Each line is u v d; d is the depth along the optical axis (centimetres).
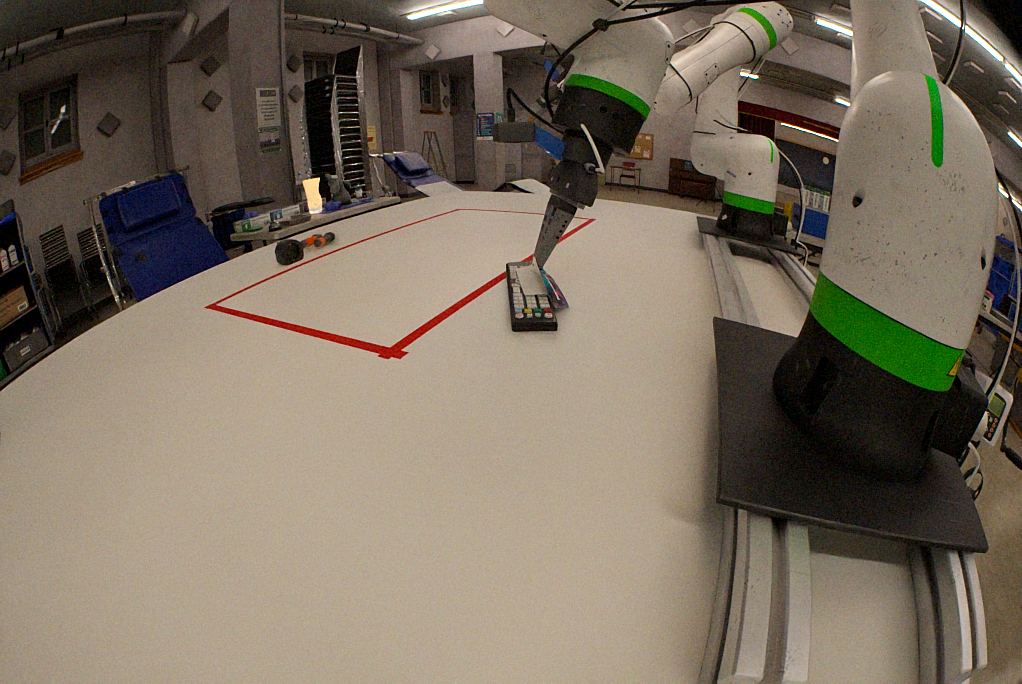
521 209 117.7
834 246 17.0
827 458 17.7
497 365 37.4
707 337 41.3
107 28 194.7
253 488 24.4
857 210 14.0
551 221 44.1
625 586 17.9
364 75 700.5
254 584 18.0
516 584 18.7
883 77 8.4
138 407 32.7
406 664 14.9
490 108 688.3
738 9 51.3
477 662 15.0
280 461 26.8
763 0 15.4
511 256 69.6
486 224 96.7
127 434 28.8
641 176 1075.6
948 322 10.1
